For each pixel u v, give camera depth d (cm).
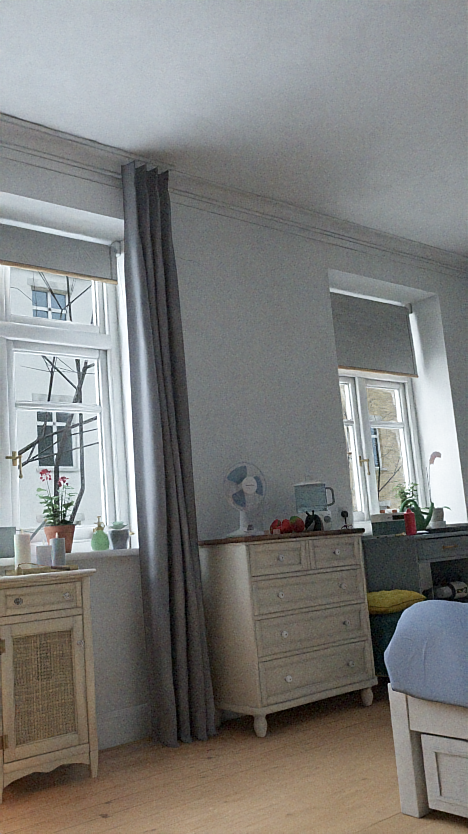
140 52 292.7
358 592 367.5
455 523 493.0
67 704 279.7
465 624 205.1
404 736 219.4
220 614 340.5
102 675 328.6
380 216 462.3
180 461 349.3
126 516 378.5
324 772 264.1
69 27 275.8
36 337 364.2
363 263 482.9
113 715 327.4
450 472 515.4
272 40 292.1
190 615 330.8
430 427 529.6
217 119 343.0
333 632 353.6
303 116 346.3
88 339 382.0
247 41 291.5
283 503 403.9
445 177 418.0
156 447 336.2
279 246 437.2
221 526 375.5
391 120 355.7
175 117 338.6
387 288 508.3
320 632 348.5
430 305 533.6
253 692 320.9
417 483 528.8
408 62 312.8
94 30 278.4
